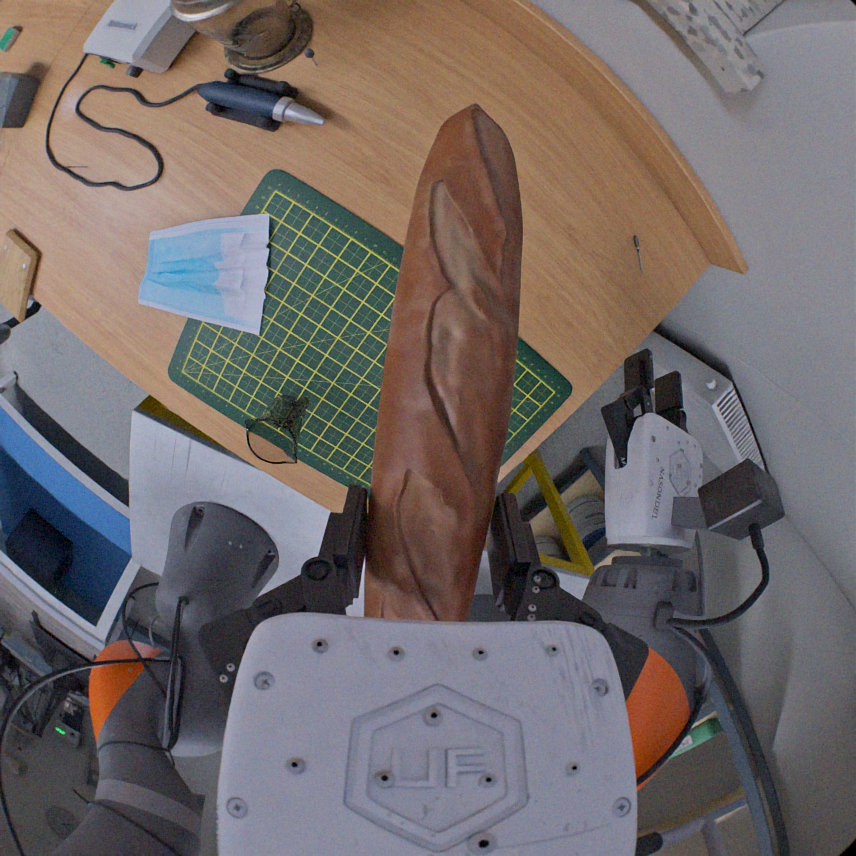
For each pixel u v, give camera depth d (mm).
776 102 108
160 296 387
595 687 75
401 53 274
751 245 291
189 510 628
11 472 1182
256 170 332
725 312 485
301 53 264
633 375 310
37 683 210
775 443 638
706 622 172
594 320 434
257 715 65
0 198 256
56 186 283
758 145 164
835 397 296
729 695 675
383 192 357
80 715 1463
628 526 253
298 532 683
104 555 1447
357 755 59
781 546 845
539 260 398
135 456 588
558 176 349
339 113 308
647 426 264
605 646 85
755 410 647
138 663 362
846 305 189
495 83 295
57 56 160
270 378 451
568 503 1495
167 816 176
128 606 1922
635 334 444
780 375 433
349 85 292
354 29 253
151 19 152
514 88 297
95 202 313
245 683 72
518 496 1616
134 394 1292
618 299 421
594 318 433
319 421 484
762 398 567
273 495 637
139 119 270
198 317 405
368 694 73
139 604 2051
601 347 452
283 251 378
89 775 1130
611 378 1358
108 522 1328
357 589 140
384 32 258
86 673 914
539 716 68
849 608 496
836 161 96
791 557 789
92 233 333
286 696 70
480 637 88
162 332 413
